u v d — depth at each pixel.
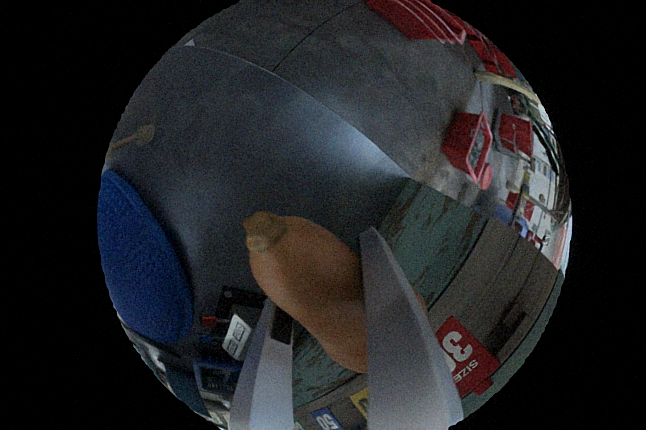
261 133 0.180
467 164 1.253
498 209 3.104
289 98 0.174
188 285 0.192
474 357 0.091
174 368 0.234
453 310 0.179
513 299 0.121
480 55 1.110
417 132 1.299
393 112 1.139
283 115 0.181
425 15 0.432
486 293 0.155
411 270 0.246
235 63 0.126
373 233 0.071
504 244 0.155
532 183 4.364
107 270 0.066
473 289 0.170
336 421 0.142
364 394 0.147
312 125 0.200
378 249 0.063
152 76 0.061
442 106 1.293
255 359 0.058
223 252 0.216
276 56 0.691
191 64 0.097
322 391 0.257
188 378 0.247
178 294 0.168
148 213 0.133
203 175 0.168
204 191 0.176
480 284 0.165
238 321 0.232
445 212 0.233
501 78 0.917
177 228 0.173
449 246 0.215
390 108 1.116
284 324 0.077
